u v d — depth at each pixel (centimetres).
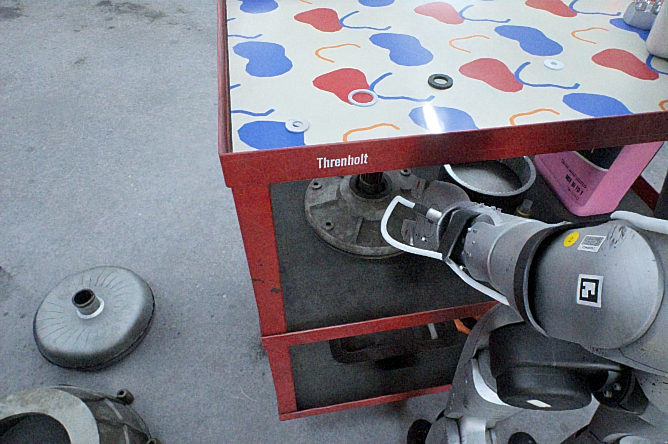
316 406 92.7
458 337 96.9
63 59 217.8
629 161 73.3
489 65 53.9
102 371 110.7
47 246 137.5
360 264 75.0
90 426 84.8
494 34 59.8
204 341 116.8
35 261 133.5
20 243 138.1
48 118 183.8
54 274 130.4
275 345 64.2
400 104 47.6
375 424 103.3
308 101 47.7
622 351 18.8
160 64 216.2
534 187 89.2
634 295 18.0
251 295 126.8
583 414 105.8
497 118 46.2
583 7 66.8
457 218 37.1
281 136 43.3
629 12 62.5
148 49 226.5
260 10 63.7
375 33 59.3
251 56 54.3
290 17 62.3
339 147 37.9
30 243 138.2
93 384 108.4
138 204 150.7
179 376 110.2
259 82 50.2
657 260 17.8
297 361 99.4
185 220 146.1
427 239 44.7
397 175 82.7
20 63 214.3
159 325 119.7
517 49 56.9
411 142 38.9
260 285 52.4
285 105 47.1
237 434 101.2
